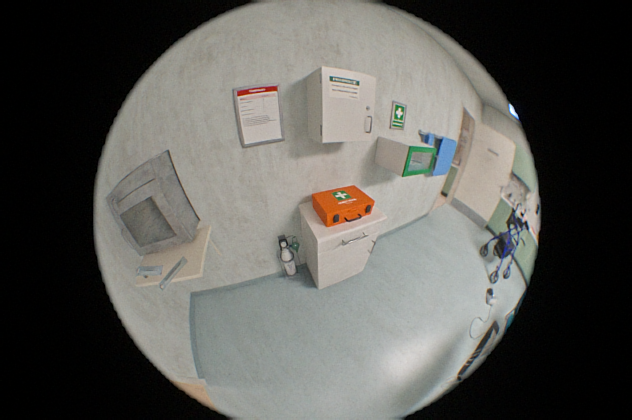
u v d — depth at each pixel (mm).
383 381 580
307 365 783
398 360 719
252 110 571
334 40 426
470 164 1794
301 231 1213
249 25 224
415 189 1560
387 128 918
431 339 784
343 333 1010
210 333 888
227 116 541
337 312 1172
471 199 1979
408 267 1496
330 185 1045
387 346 856
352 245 975
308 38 392
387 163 942
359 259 1174
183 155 539
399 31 348
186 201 658
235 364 699
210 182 695
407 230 1993
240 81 457
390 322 1036
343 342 943
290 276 1333
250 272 1284
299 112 669
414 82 709
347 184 1101
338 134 632
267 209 958
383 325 1025
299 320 1117
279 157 784
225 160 667
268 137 687
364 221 876
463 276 1229
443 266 1422
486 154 1363
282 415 305
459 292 1082
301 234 1235
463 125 1968
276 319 1114
